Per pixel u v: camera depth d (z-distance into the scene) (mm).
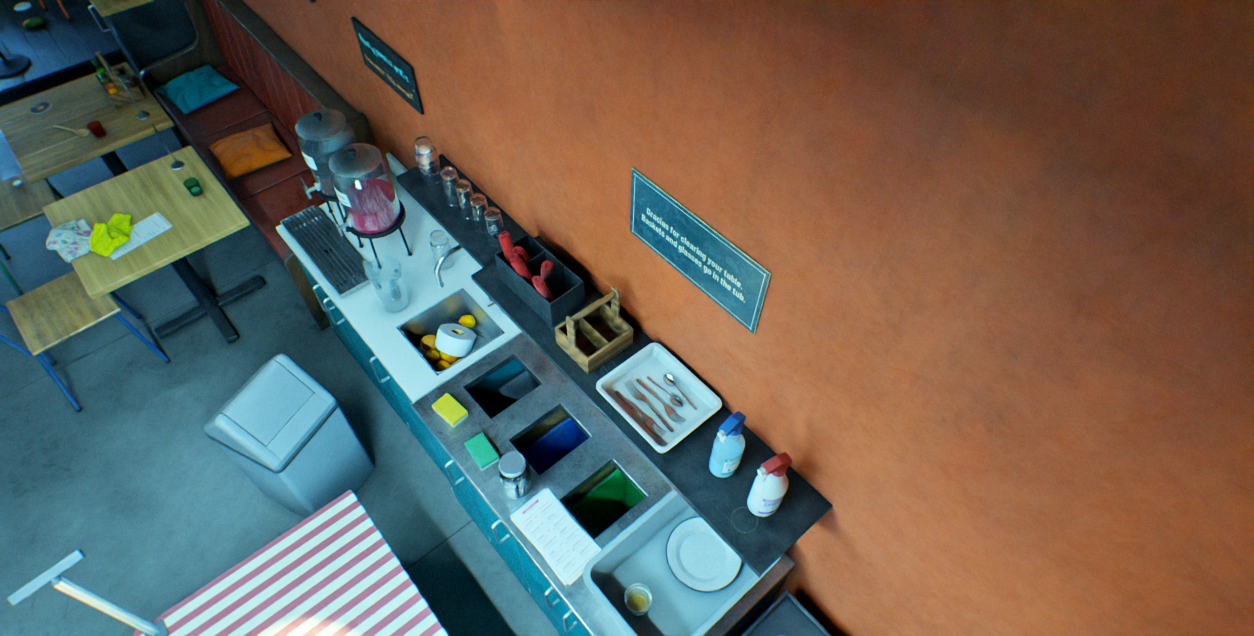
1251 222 793
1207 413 945
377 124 3171
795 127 1248
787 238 1421
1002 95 935
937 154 1057
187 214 3368
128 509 3265
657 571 2165
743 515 1813
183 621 2298
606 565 2102
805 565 2146
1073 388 1086
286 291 4048
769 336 1652
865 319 1368
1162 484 1054
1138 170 855
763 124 1305
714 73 1335
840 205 1262
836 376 1534
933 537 1567
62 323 3336
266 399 2702
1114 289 955
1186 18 742
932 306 1220
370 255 2988
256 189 3900
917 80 1019
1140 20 774
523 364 2632
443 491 3323
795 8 1116
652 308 2039
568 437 2813
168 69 4424
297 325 3903
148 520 3234
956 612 1651
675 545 2201
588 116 1761
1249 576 1022
